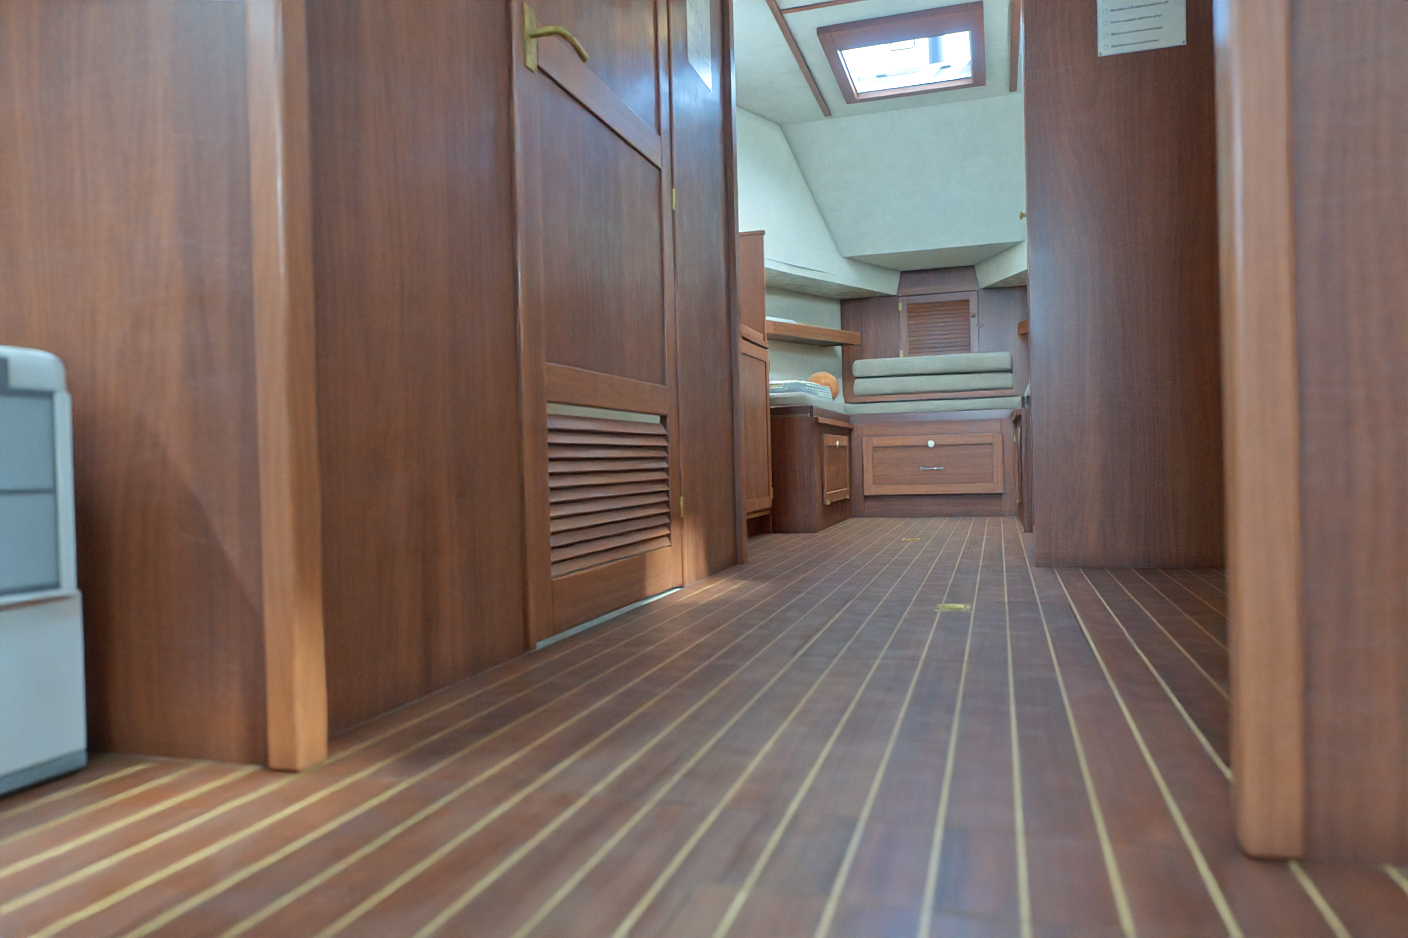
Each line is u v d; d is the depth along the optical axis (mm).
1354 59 686
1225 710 1106
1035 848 734
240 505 991
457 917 646
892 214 4918
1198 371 2428
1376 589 687
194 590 1011
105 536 1047
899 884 678
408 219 1263
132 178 1026
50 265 1064
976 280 5509
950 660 1416
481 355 1434
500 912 651
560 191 1712
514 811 842
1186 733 1021
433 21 1330
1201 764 919
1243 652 705
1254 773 702
